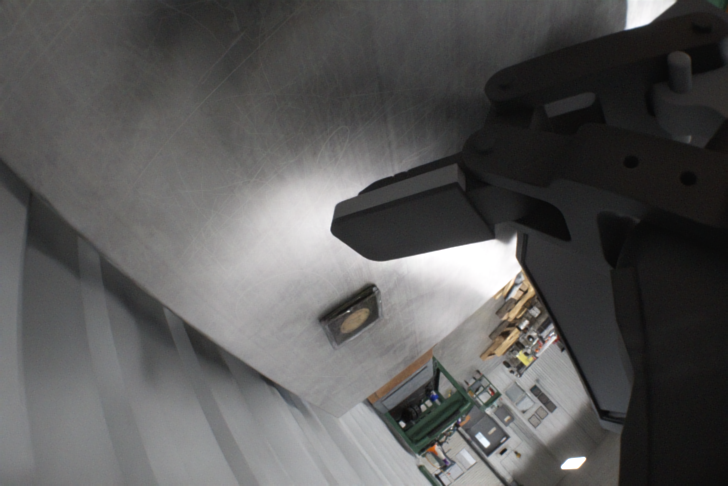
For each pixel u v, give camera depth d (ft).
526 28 0.591
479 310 14.440
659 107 0.188
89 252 0.529
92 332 0.420
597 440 30.868
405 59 0.489
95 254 0.536
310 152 0.504
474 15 0.501
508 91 0.237
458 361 19.405
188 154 0.390
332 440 1.567
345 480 1.218
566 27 0.662
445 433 8.407
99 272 0.514
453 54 0.535
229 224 0.496
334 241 0.670
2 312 0.202
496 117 0.256
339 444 1.564
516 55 0.629
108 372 0.392
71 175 0.307
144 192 0.381
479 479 32.482
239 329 0.664
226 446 0.585
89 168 0.318
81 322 0.413
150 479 0.318
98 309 0.458
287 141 0.468
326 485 0.769
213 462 0.513
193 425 0.543
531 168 0.197
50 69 0.231
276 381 0.901
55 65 0.233
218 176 0.436
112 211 0.366
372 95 0.501
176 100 0.339
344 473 1.258
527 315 16.927
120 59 0.273
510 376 37.045
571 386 34.853
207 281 0.537
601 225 0.183
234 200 0.476
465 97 0.625
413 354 1.490
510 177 0.204
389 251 0.324
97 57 0.257
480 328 17.067
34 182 0.280
